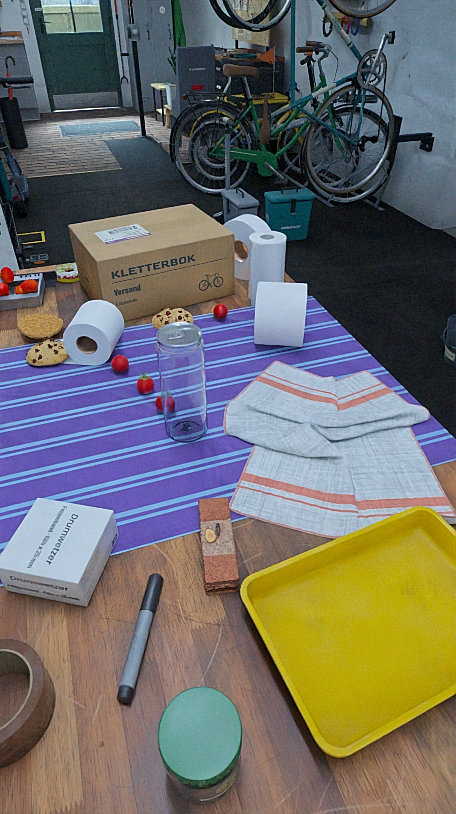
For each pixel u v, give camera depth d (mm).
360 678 502
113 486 702
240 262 1176
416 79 3554
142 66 7091
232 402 832
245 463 734
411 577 588
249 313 1074
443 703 487
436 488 694
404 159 3853
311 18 4548
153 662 518
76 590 543
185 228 1075
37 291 1125
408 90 3665
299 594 573
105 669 513
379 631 539
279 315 898
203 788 419
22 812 424
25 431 791
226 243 1058
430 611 556
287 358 942
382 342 2546
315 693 492
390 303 2861
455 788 435
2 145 4351
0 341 996
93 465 733
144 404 840
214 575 566
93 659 521
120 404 841
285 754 455
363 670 508
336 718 475
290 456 742
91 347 927
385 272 3173
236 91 5190
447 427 2050
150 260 1000
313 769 446
